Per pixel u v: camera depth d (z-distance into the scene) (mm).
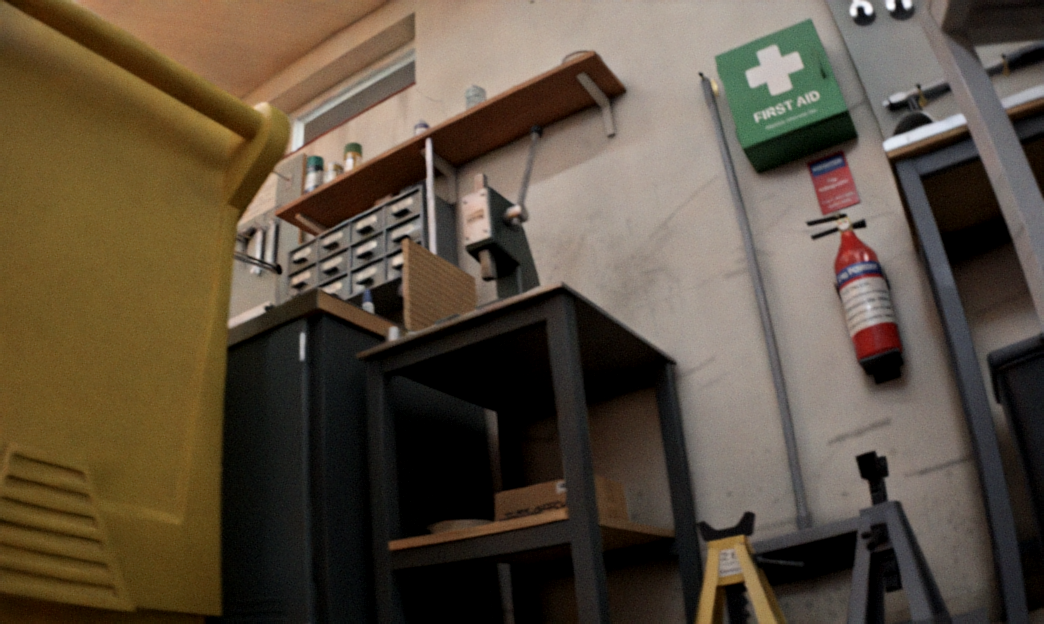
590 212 2191
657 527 1641
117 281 1384
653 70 2225
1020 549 1284
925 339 1586
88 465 1222
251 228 2973
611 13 2385
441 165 2470
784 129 1791
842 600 1510
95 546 1151
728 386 1818
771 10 2064
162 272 1486
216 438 1466
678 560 1747
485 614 1867
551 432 2042
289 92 3290
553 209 2265
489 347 1688
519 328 1511
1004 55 1550
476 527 1413
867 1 1863
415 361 1623
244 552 1599
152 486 1326
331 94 3277
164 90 1497
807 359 1730
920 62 1734
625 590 1792
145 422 1356
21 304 1187
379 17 3068
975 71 723
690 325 1922
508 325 1523
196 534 1354
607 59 2333
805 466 1656
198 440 1427
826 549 1531
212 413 1476
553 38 2486
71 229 1317
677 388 1889
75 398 1238
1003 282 1514
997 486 1038
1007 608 965
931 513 1464
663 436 1800
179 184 1580
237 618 1554
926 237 1223
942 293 1181
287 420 1643
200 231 1601
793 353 1754
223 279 1598
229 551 1627
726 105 2055
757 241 1889
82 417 1240
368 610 1540
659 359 1848
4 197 1198
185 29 3034
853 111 1841
